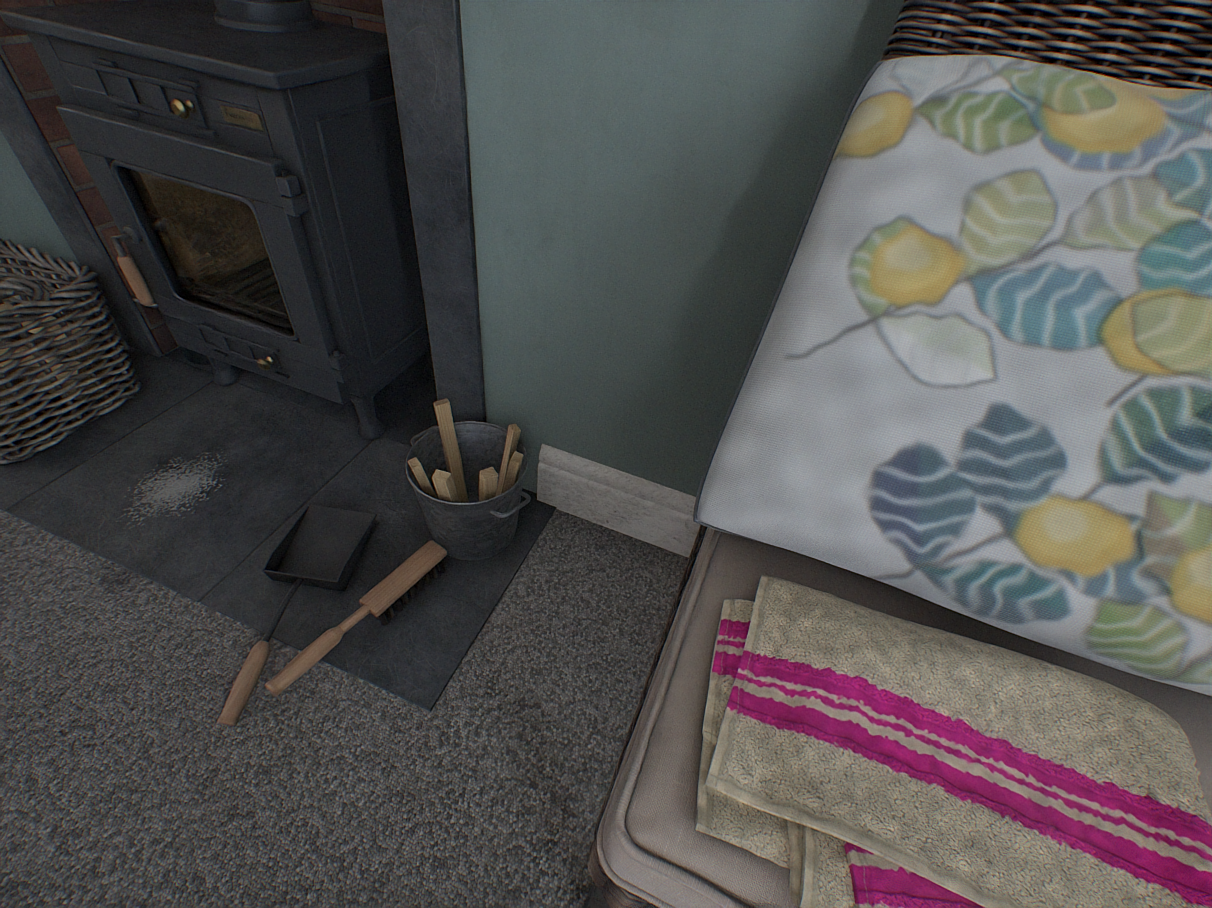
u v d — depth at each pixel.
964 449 0.327
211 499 1.037
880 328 0.345
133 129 0.822
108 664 0.817
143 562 0.932
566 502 1.087
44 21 0.770
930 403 0.331
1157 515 0.301
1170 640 0.320
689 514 0.989
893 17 0.497
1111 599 0.318
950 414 0.327
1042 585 0.330
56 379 1.050
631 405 0.893
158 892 0.644
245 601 0.902
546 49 0.613
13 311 0.944
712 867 0.303
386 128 0.912
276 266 0.897
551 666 0.881
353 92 0.828
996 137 0.332
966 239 0.331
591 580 1.001
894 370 0.339
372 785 0.741
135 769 0.727
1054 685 0.340
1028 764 0.321
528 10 0.596
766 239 0.656
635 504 1.017
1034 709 0.333
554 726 0.818
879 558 0.370
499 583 0.972
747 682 0.358
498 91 0.660
